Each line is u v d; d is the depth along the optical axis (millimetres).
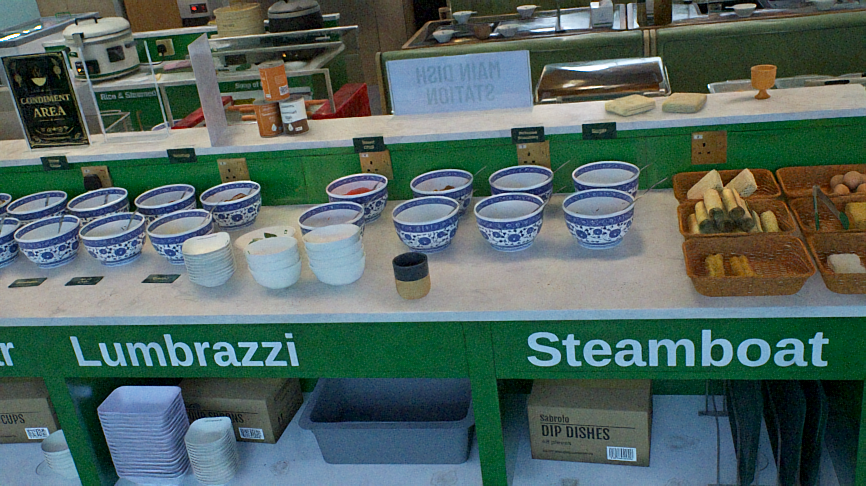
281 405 2502
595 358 1862
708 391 2426
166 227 2351
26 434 2612
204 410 2481
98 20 4733
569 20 5072
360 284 2042
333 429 2250
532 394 2243
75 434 2255
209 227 2275
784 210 2130
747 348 1784
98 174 2656
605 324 1821
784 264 1868
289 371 2033
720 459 2181
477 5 6197
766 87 2287
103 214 2496
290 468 2360
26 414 2579
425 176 2399
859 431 1818
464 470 2263
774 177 2274
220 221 2419
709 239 1909
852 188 2116
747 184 2113
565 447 2225
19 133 3057
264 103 2515
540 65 4077
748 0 4995
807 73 3864
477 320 1864
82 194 2604
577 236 2050
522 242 2078
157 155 2587
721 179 2268
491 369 1925
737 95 2372
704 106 2317
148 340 2075
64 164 2658
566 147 2347
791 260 1858
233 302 2037
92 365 2142
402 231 2118
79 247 2399
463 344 1911
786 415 2089
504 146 2380
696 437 2270
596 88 2590
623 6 5267
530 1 6117
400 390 2559
